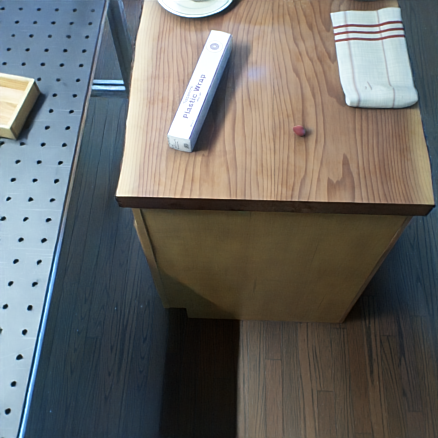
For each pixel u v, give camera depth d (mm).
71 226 2117
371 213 1134
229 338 1903
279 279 1566
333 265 1457
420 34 2563
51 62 1429
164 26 1331
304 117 1196
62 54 1441
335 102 1214
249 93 1229
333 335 1902
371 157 1144
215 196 1106
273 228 1272
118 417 1786
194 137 1142
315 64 1267
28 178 1262
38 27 1489
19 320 1104
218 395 1814
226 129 1184
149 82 1249
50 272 1157
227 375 1844
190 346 1892
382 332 1905
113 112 2375
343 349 1879
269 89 1234
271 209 1136
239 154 1153
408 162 1137
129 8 2673
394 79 1226
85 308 1962
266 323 1926
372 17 1321
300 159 1145
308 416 1779
